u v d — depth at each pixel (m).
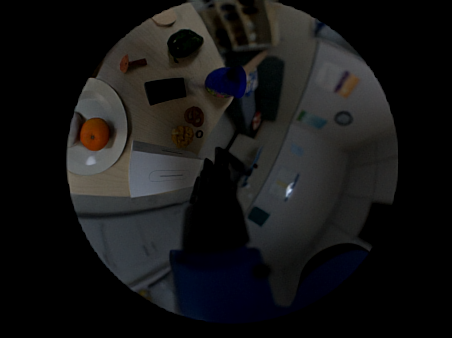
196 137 0.295
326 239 0.603
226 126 1.584
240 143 1.875
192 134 0.258
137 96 0.089
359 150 0.613
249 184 1.539
